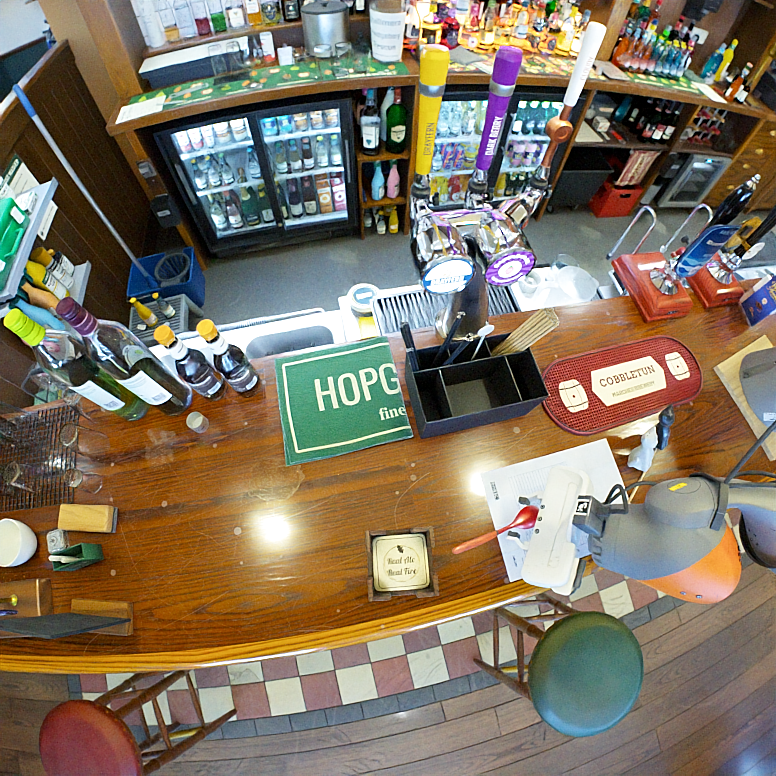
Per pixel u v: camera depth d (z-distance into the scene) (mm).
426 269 514
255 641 572
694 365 838
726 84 1827
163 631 564
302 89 1371
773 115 1748
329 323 1114
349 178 1826
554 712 737
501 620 1465
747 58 1703
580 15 1583
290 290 2133
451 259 502
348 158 1718
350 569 634
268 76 1390
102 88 1520
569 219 2505
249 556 633
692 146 2074
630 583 1529
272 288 2136
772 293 822
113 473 678
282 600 605
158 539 633
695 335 882
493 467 722
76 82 1374
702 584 376
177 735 1036
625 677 764
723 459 739
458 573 638
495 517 681
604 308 899
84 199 1497
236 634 575
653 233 2519
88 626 450
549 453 737
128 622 550
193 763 1138
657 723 1246
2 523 561
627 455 739
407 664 1381
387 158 1813
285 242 2236
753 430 768
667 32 1589
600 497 701
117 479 674
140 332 1735
